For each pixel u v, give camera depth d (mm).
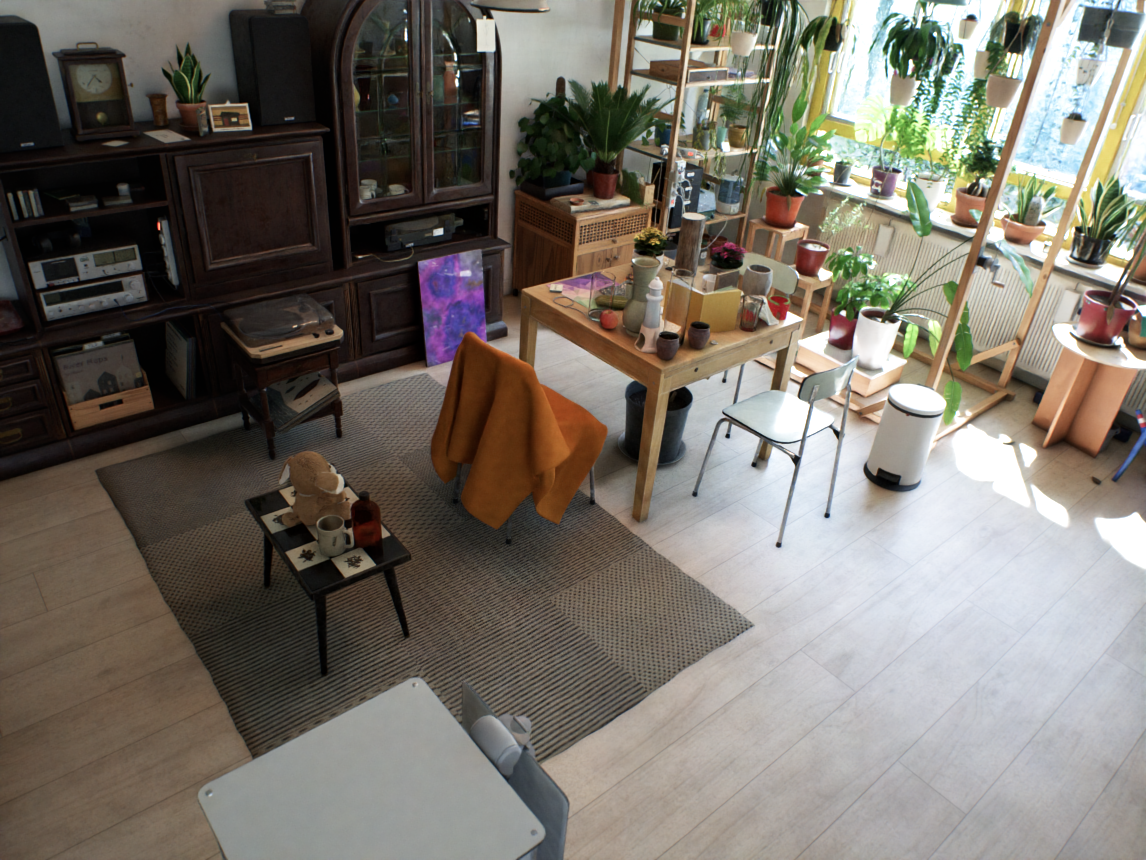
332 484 2655
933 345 4505
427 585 3114
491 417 3072
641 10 4819
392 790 1440
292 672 2716
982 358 4801
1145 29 4046
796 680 2856
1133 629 3188
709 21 4814
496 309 4855
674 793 2448
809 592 3245
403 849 1350
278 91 3649
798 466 3291
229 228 3684
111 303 3538
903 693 2838
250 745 2469
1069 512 3841
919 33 3801
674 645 2948
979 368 5099
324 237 3994
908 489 3891
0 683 2584
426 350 4526
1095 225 4351
